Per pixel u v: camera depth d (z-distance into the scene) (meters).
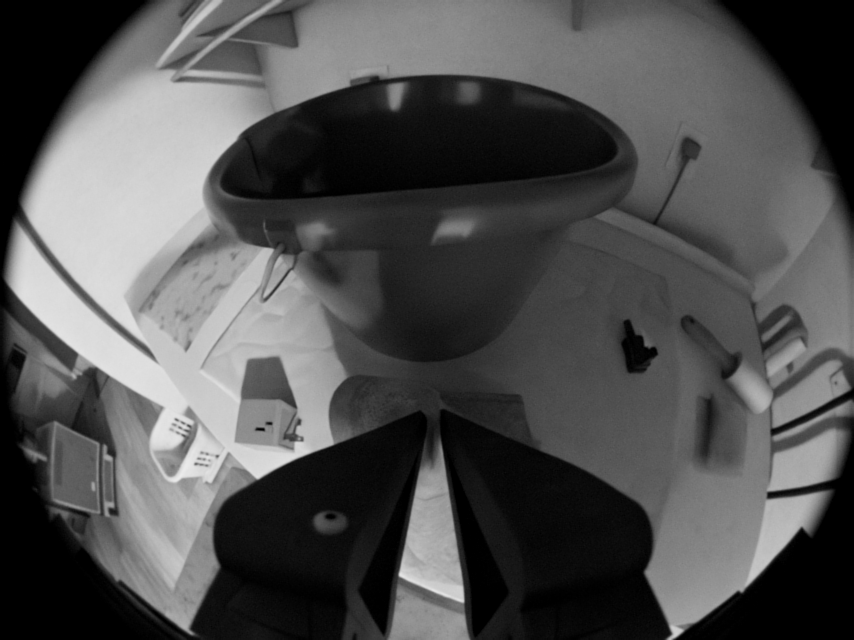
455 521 0.064
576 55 0.310
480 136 0.308
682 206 0.427
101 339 0.376
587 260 0.401
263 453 0.264
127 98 0.217
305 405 0.296
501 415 0.274
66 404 0.929
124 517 0.719
